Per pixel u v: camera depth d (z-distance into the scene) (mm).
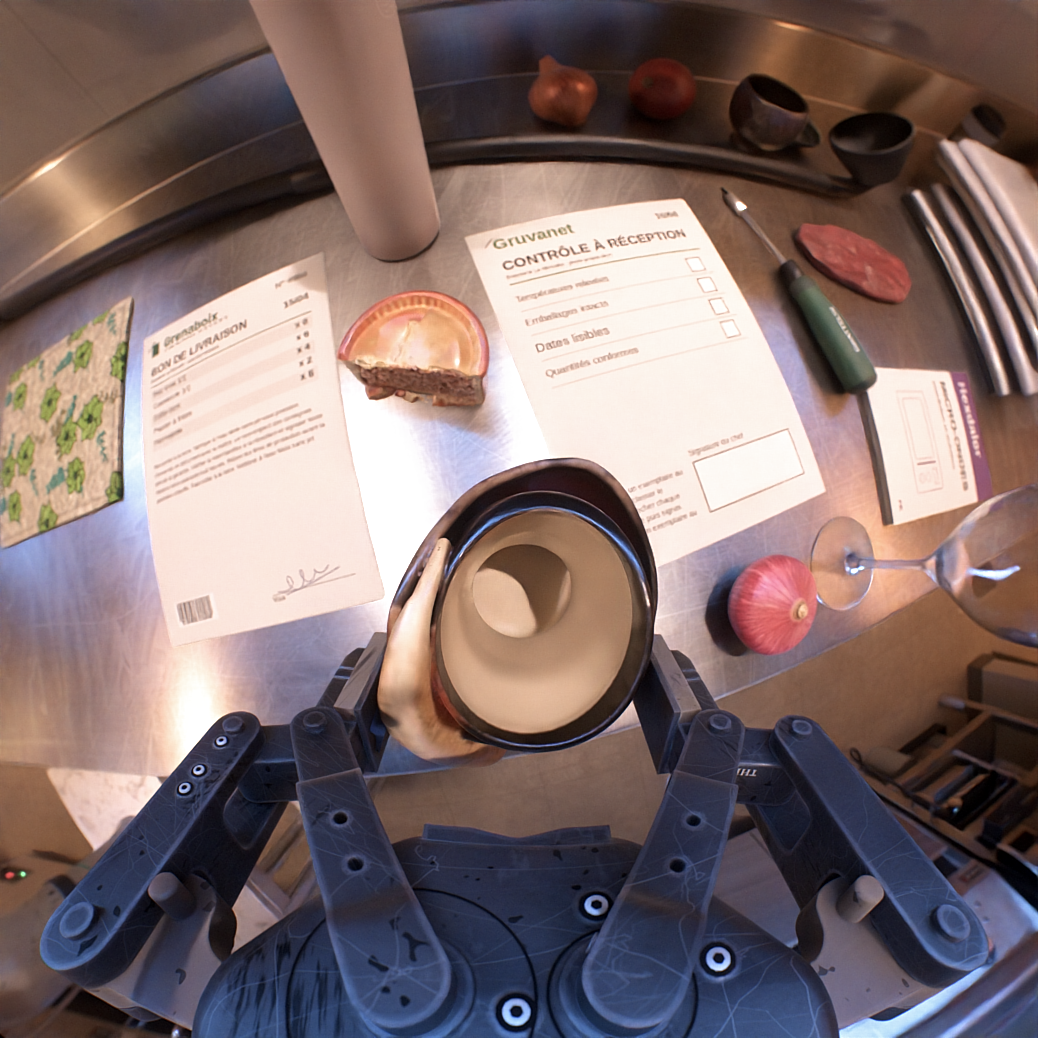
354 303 305
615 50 313
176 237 311
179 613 277
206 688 273
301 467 290
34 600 270
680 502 295
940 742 1056
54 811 1001
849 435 306
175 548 281
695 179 328
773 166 308
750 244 322
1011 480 311
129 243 285
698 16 262
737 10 254
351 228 312
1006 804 531
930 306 328
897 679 1171
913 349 320
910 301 326
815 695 1162
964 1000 260
